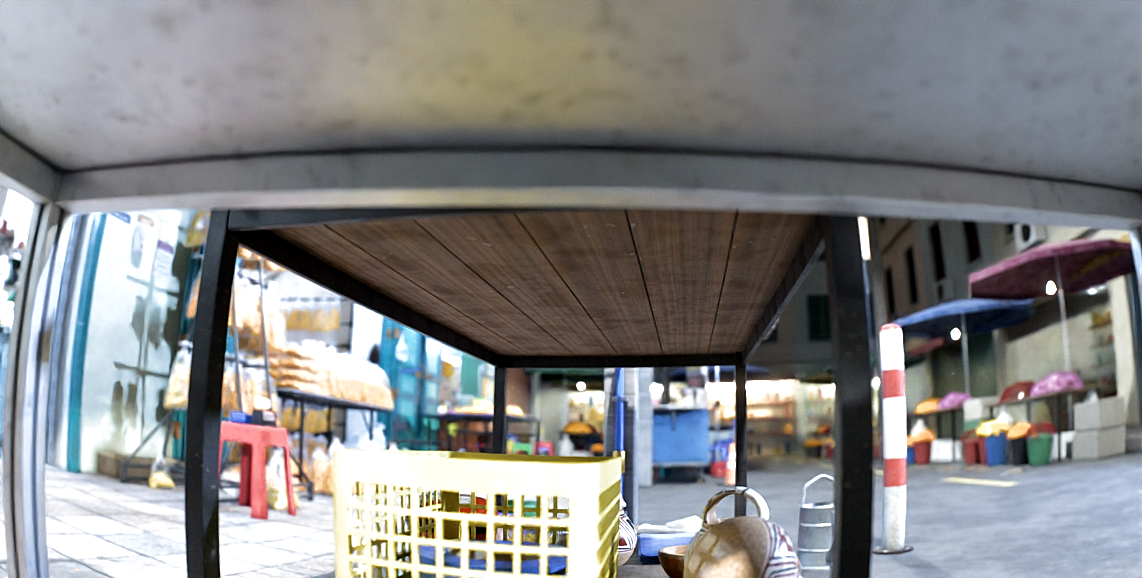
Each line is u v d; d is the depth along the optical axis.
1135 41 0.294
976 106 0.417
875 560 1.974
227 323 0.775
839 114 0.453
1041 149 0.469
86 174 0.528
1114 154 0.454
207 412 0.718
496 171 0.522
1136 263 0.535
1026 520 2.188
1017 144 0.467
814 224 0.838
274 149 0.521
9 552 0.418
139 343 3.539
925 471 6.284
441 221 0.874
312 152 0.530
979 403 6.999
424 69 0.411
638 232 0.908
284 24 0.350
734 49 0.383
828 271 0.666
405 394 7.310
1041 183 0.522
